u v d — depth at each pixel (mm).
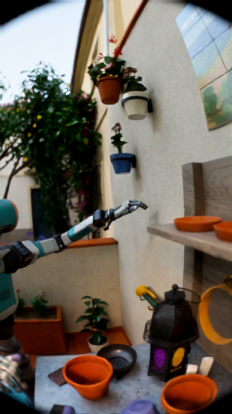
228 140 474
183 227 429
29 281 1578
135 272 1343
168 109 769
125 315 1670
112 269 1780
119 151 1186
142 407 257
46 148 3014
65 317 1672
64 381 395
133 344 1465
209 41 405
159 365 413
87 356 426
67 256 1668
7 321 655
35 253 835
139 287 1060
